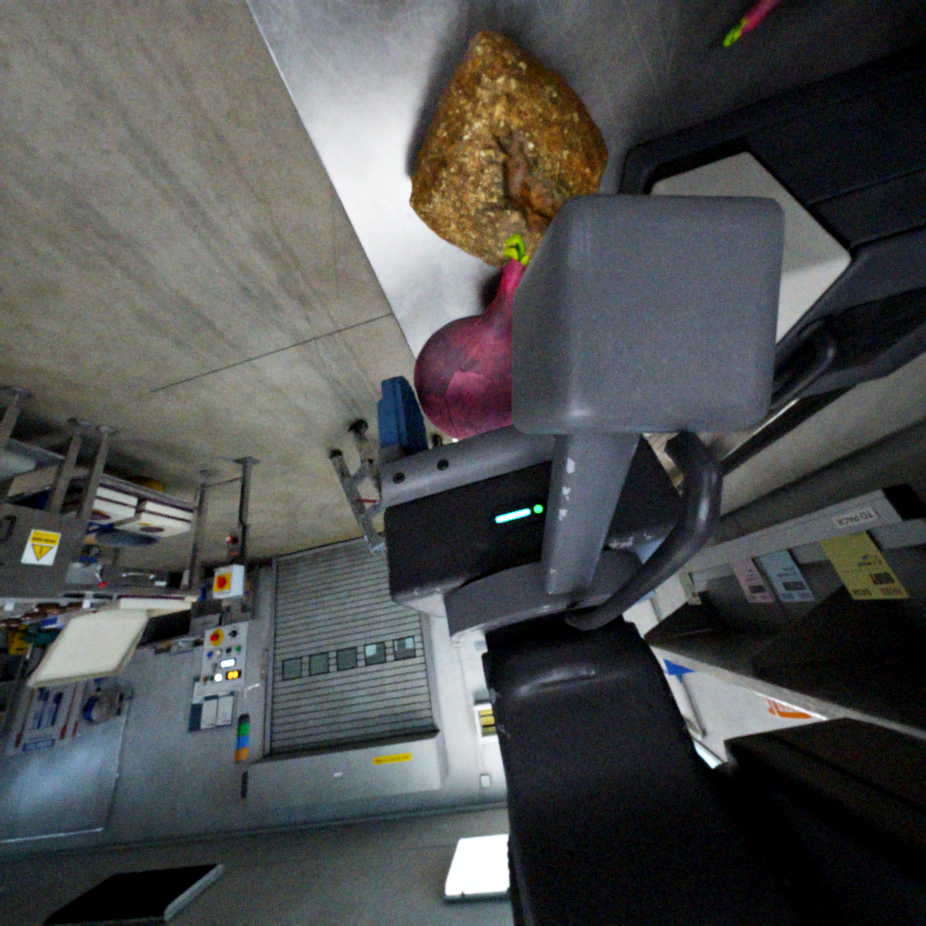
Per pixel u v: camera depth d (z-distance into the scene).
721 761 1.658
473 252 0.347
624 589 0.054
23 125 0.861
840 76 0.312
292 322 1.504
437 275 0.436
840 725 0.084
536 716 0.091
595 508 0.064
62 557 1.553
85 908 2.879
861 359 0.374
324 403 2.038
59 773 4.533
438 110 0.276
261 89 0.874
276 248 1.220
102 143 0.913
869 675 0.566
